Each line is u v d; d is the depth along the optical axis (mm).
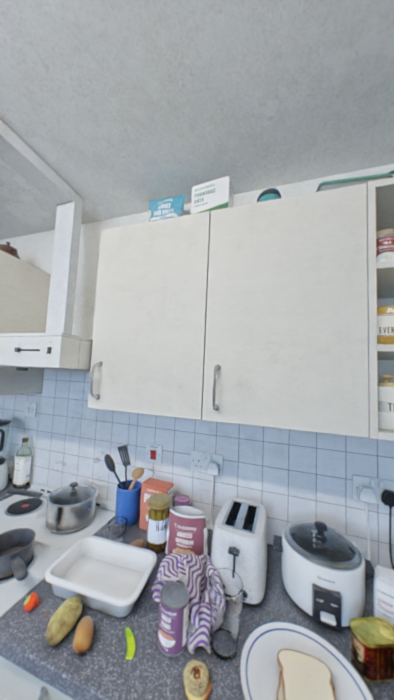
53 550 887
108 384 899
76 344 871
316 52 636
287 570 730
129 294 903
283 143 885
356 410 644
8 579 752
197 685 489
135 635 604
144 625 629
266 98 745
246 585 693
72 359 855
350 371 656
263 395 722
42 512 1119
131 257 914
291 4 557
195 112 794
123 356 888
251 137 868
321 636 622
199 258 826
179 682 515
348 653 585
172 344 830
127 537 961
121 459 1118
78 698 503
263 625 621
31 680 589
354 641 560
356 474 891
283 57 649
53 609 659
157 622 638
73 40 635
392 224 831
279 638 600
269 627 619
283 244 741
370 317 652
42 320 1404
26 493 1053
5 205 1295
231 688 509
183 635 575
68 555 788
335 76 684
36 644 574
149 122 833
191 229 844
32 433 1404
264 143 888
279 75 688
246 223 784
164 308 852
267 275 748
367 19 574
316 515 920
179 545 834
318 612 638
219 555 731
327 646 581
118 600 633
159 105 779
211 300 799
